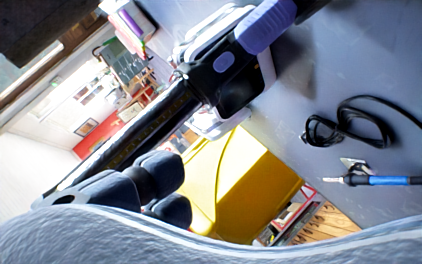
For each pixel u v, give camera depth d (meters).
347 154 0.543
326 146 0.551
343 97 0.428
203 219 2.022
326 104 0.476
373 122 0.405
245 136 2.359
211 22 0.435
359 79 0.374
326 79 0.428
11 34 0.983
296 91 0.521
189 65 0.252
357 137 0.455
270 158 2.289
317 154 0.650
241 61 0.267
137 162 0.112
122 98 7.016
